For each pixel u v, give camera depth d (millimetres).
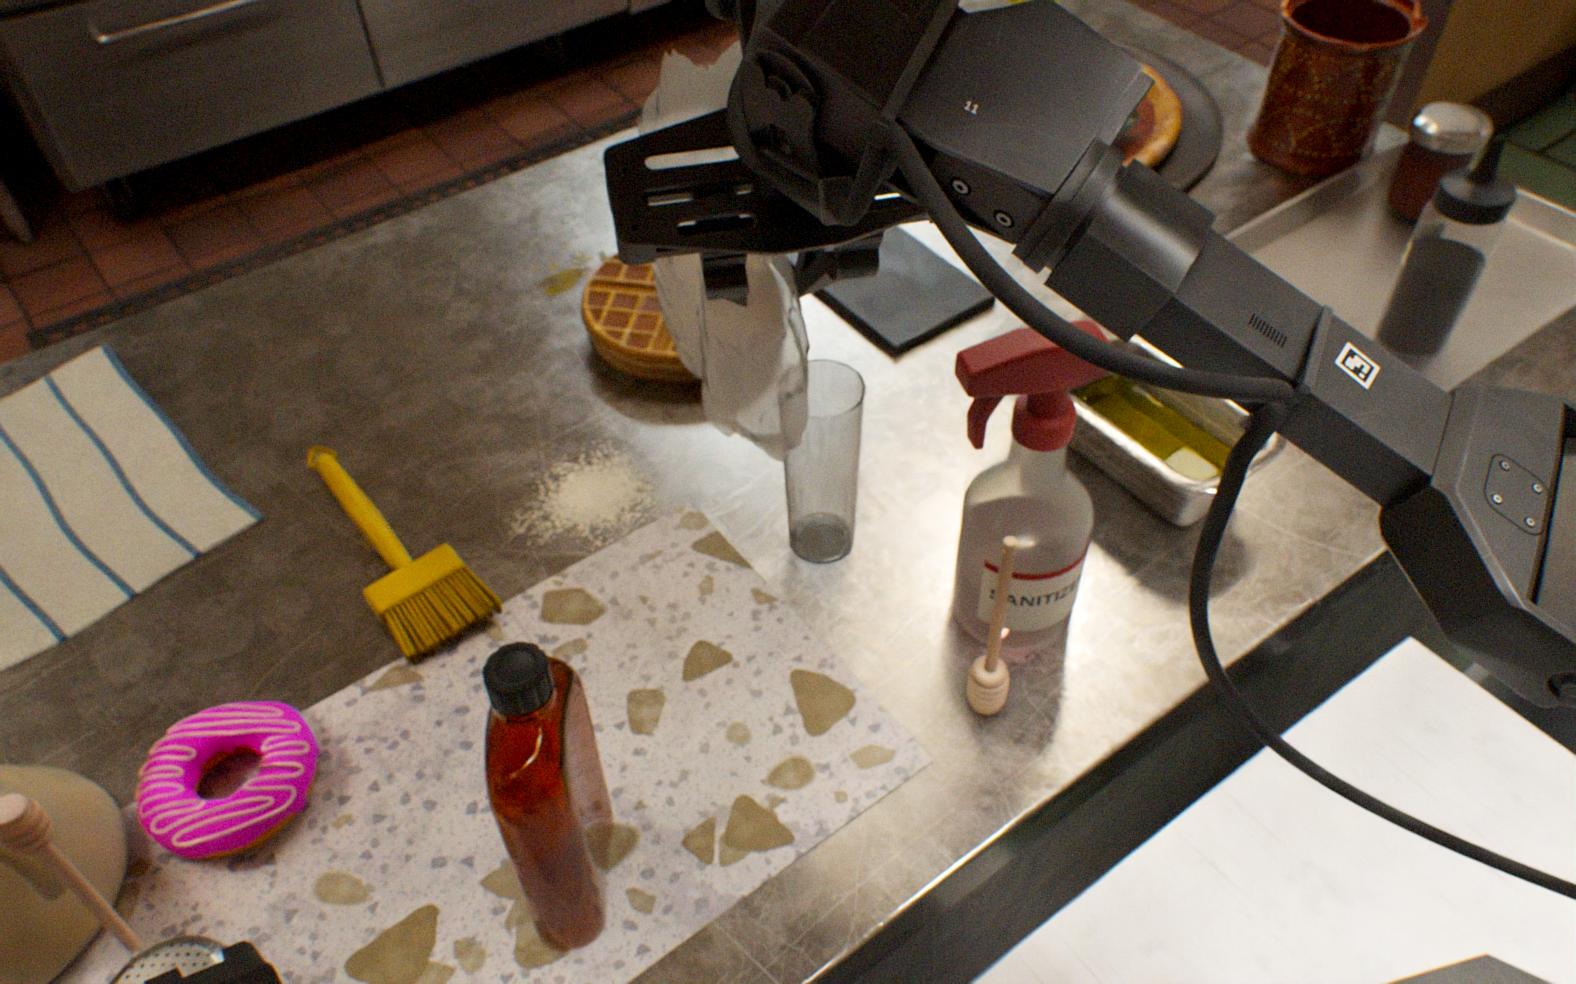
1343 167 1243
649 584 908
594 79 3247
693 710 833
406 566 907
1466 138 1112
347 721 835
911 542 933
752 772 800
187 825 751
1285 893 757
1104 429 921
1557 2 2756
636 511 961
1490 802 797
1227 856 774
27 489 990
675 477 985
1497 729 832
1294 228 1187
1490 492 385
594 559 926
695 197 525
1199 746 977
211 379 1076
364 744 823
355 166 2981
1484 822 787
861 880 751
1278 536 930
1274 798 800
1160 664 853
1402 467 391
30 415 1048
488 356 1091
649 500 968
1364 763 816
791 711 831
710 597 899
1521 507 387
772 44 395
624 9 3172
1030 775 797
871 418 1027
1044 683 844
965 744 813
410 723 833
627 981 712
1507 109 2913
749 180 509
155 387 1071
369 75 2831
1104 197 391
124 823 775
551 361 1085
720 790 792
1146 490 937
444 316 1130
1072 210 388
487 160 2993
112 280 2690
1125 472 947
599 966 718
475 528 952
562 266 1179
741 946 726
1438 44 2543
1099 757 805
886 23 392
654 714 832
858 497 966
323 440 1022
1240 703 543
